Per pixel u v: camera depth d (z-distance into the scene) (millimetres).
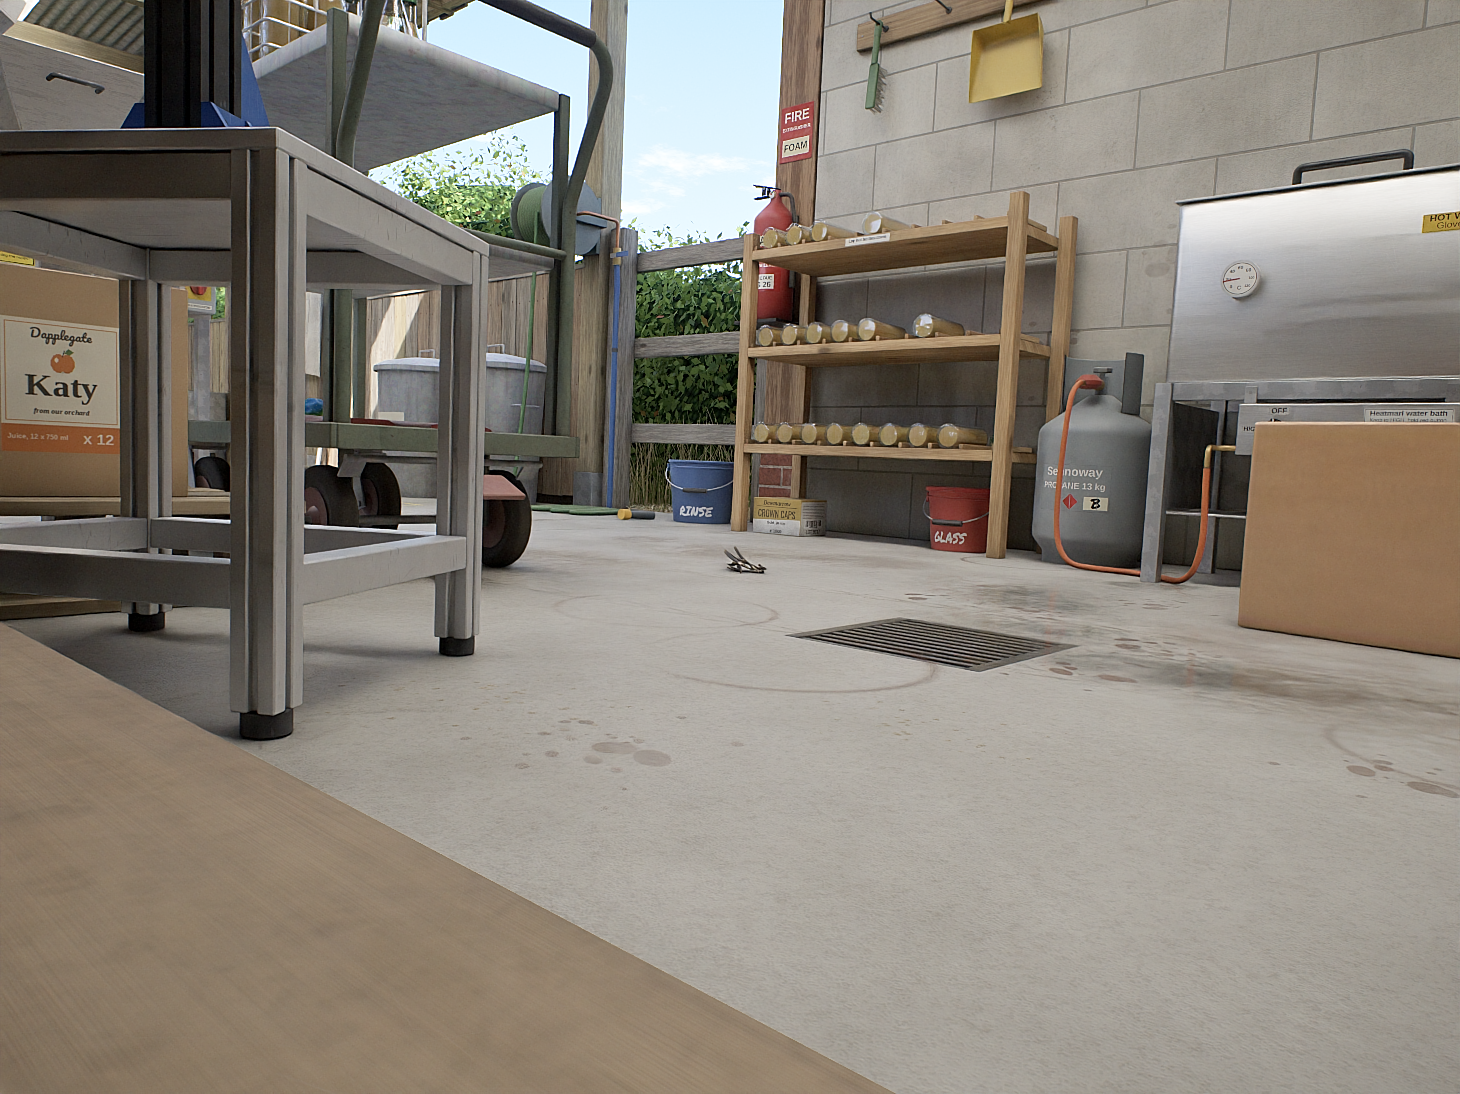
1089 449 2639
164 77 959
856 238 3095
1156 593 2131
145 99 964
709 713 955
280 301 776
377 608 1486
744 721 931
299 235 795
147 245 1174
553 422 2004
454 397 1144
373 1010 104
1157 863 630
